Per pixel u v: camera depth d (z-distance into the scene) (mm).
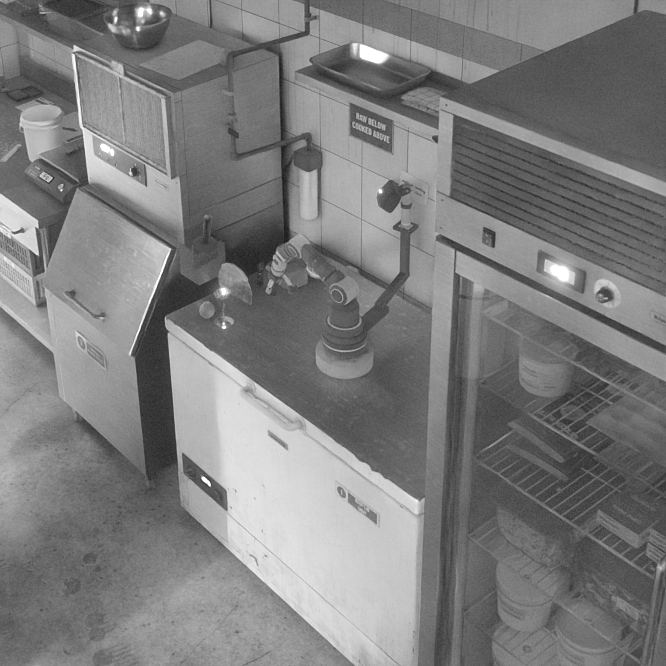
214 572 3975
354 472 3216
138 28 4000
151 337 4035
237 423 3667
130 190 4172
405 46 3561
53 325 4524
